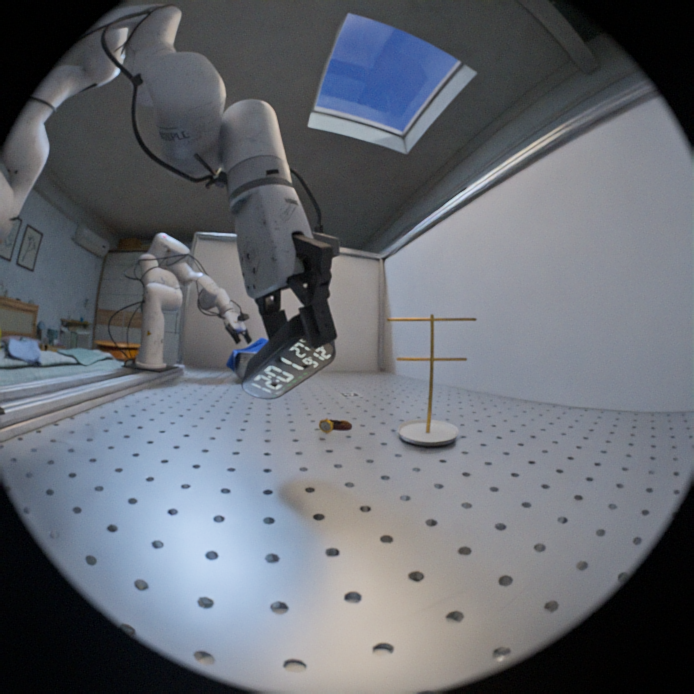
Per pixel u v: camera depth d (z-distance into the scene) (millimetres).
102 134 845
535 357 525
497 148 1317
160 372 588
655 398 142
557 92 590
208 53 652
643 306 208
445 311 950
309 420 475
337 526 156
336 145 1808
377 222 3295
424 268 1114
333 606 65
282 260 184
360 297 1507
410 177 2215
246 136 178
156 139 1283
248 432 368
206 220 3046
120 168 1421
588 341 364
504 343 645
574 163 338
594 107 172
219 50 661
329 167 2130
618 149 176
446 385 899
